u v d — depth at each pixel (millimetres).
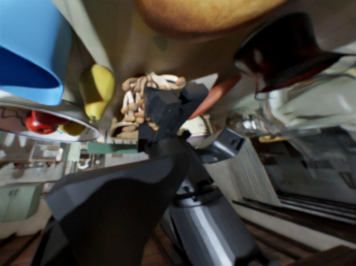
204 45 137
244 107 286
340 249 1280
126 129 330
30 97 104
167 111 77
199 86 64
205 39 101
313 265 1092
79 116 200
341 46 141
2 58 91
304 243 1625
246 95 243
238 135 116
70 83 197
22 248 1562
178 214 82
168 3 74
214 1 74
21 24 68
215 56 151
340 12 108
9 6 67
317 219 1659
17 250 1515
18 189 1940
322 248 1488
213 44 136
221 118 372
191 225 73
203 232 68
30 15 75
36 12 79
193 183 81
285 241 1678
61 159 2414
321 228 1493
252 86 214
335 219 1860
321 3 102
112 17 109
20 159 2025
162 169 51
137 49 140
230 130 120
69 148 2253
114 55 147
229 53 147
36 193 2051
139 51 143
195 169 87
